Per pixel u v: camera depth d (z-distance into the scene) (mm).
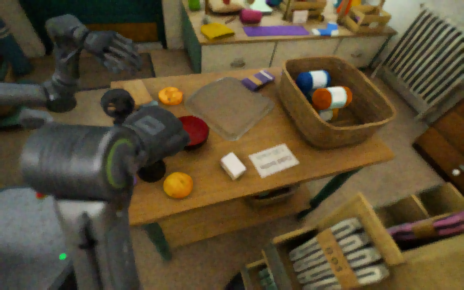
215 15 1852
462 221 270
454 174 1580
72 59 783
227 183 642
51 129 209
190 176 640
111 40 653
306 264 323
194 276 1138
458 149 1557
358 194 249
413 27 2030
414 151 1859
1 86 768
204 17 1689
